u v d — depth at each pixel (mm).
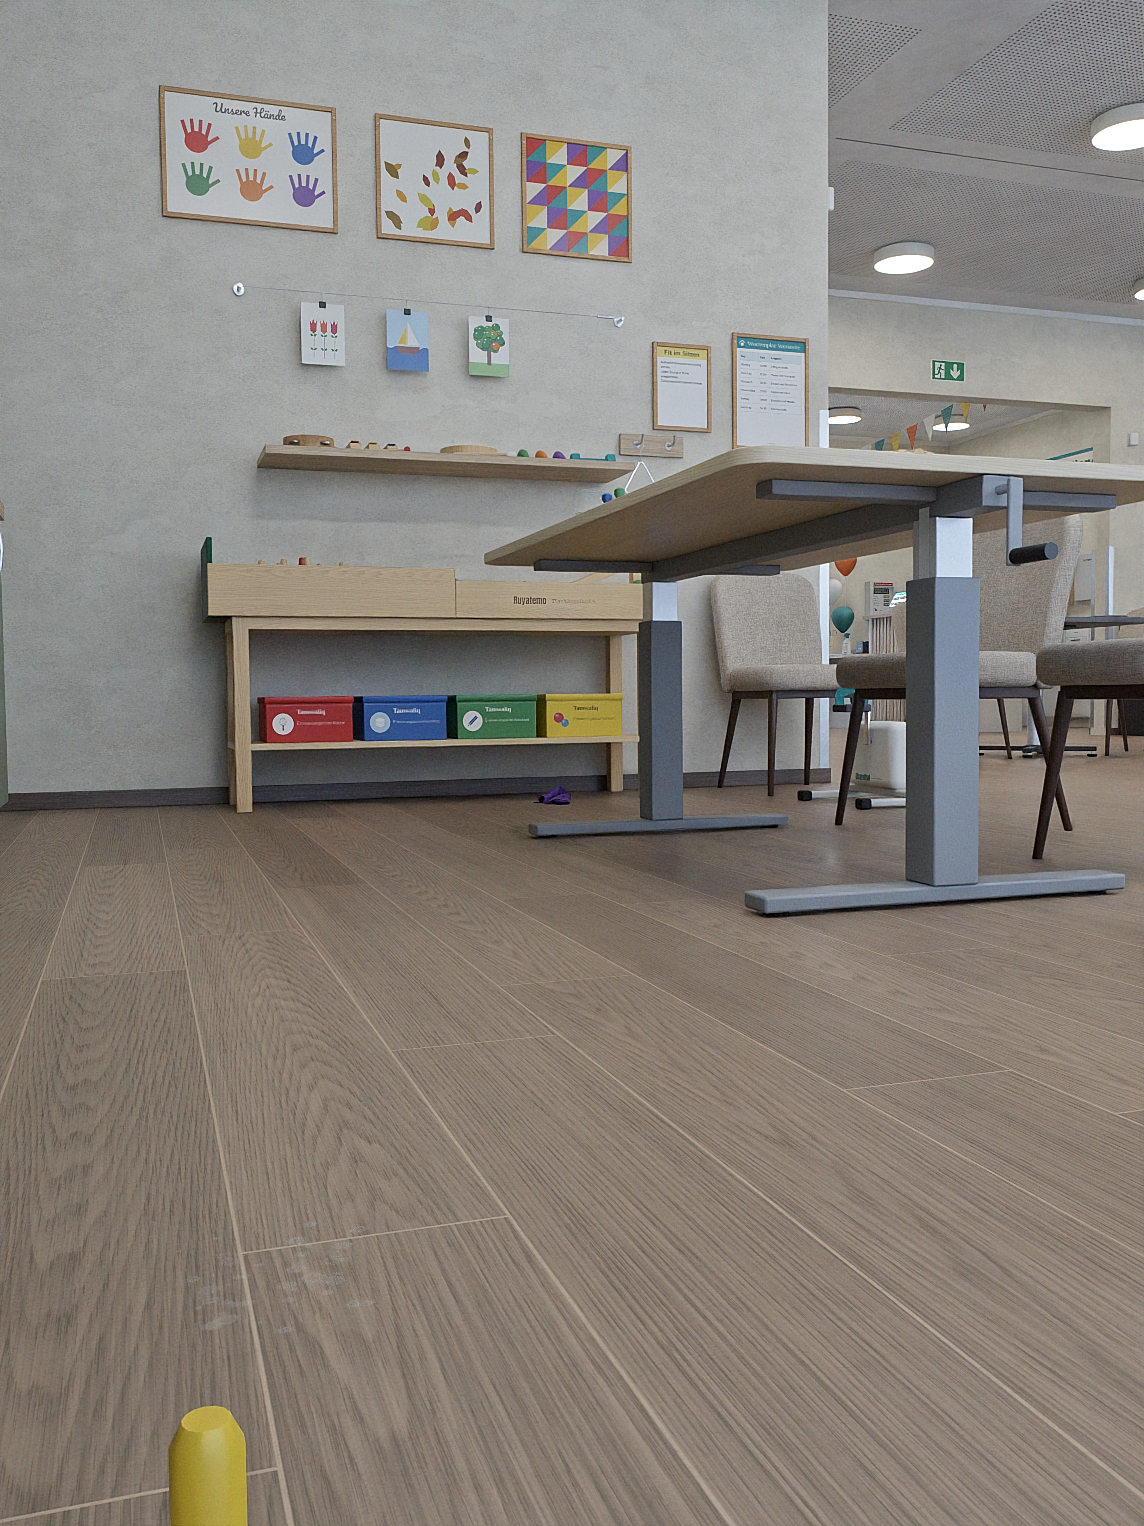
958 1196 952
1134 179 7548
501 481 4852
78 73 4340
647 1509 590
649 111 4972
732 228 5100
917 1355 724
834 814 3940
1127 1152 1038
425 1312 781
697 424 5080
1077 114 6677
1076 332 10213
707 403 5086
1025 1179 983
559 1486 608
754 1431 651
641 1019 1479
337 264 4631
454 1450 638
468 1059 1324
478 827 3662
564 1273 832
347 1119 1140
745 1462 625
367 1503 596
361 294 4662
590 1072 1274
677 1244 874
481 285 4797
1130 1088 1205
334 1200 956
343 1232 899
